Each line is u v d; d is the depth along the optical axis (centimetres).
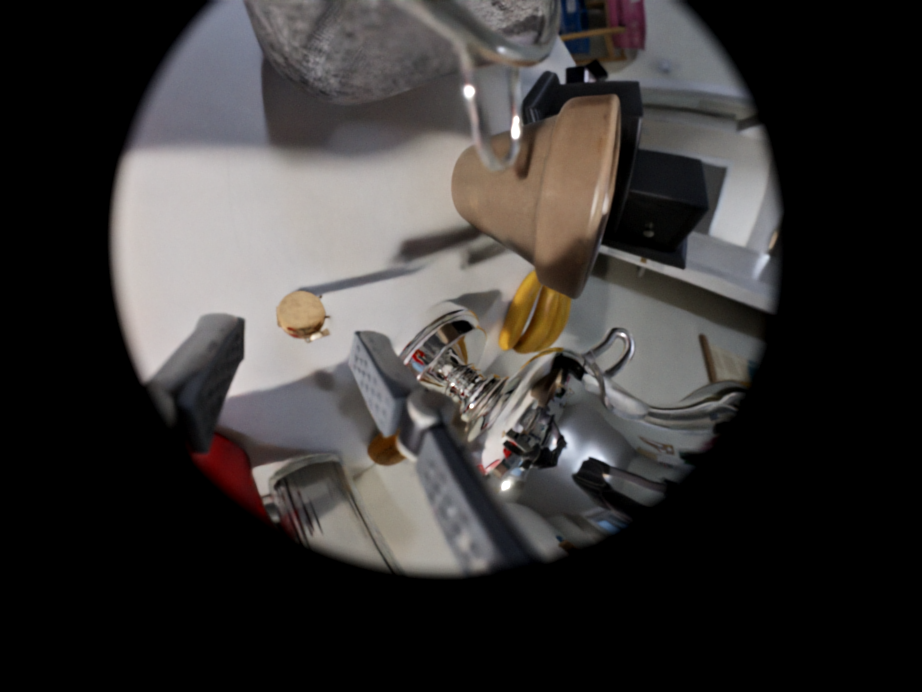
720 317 31.2
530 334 27.3
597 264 71.0
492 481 5.3
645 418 5.8
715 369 19.6
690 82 48.2
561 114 6.4
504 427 7.1
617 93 13.3
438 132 11.7
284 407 8.5
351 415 13.0
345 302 10.5
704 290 44.1
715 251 43.5
